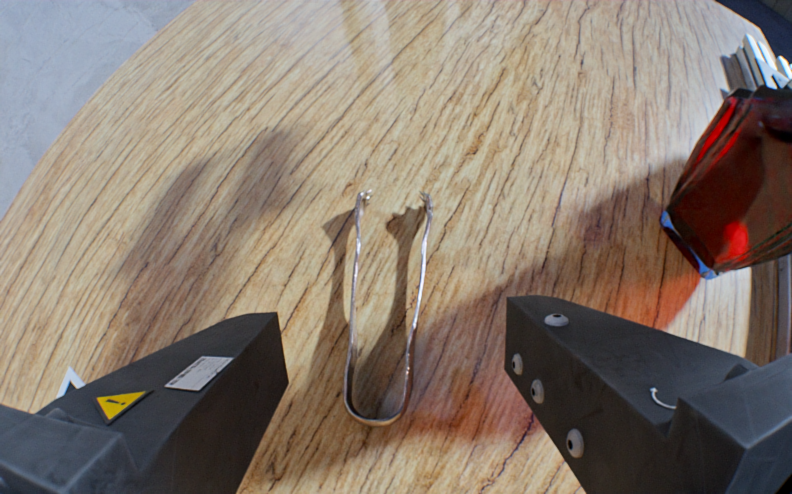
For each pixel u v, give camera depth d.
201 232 0.263
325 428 0.196
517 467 0.175
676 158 0.249
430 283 0.227
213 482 0.053
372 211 0.254
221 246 0.256
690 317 0.195
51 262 0.273
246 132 0.304
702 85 0.287
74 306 0.249
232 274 0.245
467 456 0.182
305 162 0.280
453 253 0.234
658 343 0.062
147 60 0.402
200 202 0.276
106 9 0.343
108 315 0.241
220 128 0.311
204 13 0.438
